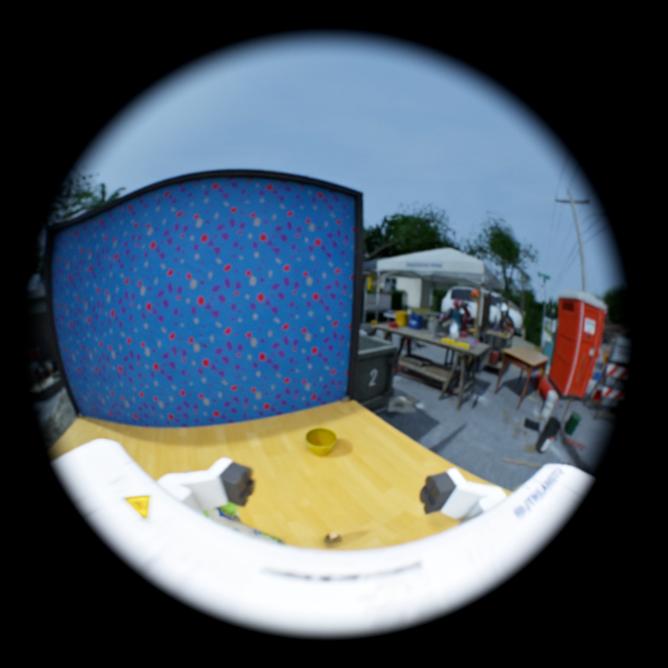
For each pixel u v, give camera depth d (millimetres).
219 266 586
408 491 408
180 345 564
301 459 568
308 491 435
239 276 629
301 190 653
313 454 596
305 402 861
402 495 397
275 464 532
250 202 576
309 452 604
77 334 204
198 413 629
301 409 858
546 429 706
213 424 667
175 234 470
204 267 559
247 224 596
